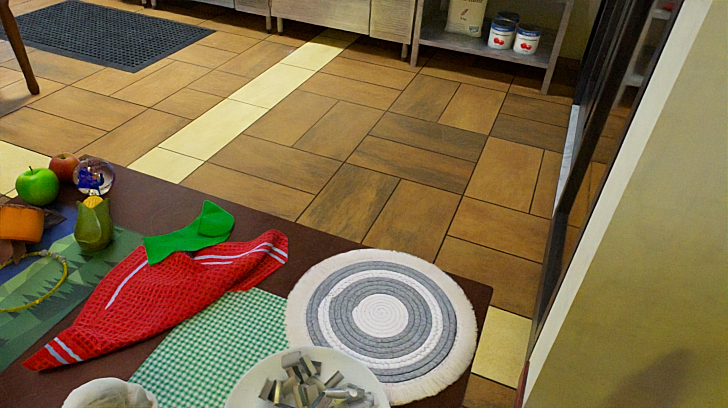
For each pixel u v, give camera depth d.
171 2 4.361
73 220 0.975
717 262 0.948
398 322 0.812
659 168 0.894
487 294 0.878
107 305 0.816
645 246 0.988
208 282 0.831
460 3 3.388
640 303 1.066
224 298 0.841
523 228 2.187
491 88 3.296
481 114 3.002
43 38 3.579
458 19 3.439
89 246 0.877
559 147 2.743
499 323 1.771
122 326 0.782
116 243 0.931
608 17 2.820
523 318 1.794
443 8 3.883
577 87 3.125
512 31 3.251
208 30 3.846
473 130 2.845
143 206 1.020
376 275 0.892
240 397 0.674
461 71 3.490
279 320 0.811
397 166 2.521
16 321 0.784
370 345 0.774
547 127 2.915
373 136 2.745
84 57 3.351
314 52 3.632
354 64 3.497
